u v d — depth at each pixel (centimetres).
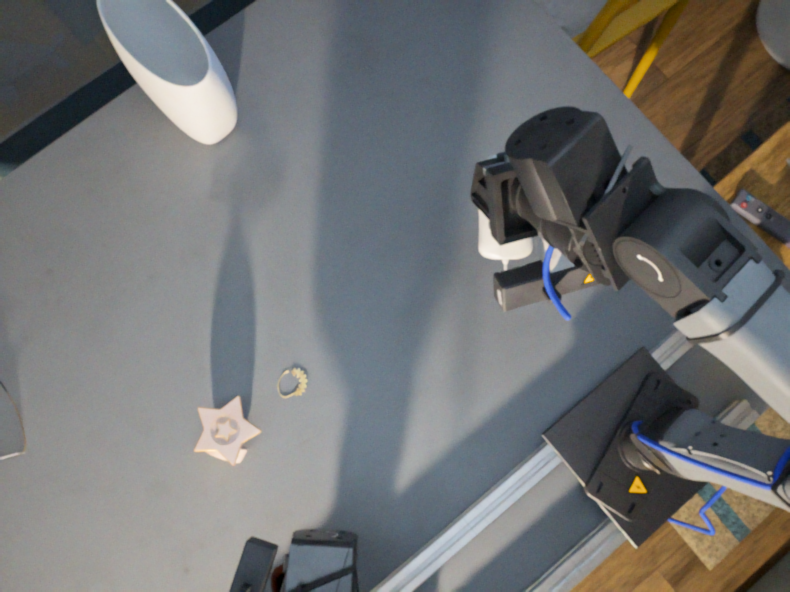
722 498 158.3
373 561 81.7
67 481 83.5
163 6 79.6
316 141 93.1
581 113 43.5
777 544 156.5
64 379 86.1
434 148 92.9
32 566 81.3
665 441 65.0
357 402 85.7
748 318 38.9
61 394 85.7
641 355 83.4
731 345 39.9
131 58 73.6
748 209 124.8
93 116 93.7
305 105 94.2
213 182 91.7
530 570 81.6
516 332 87.6
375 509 83.0
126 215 90.7
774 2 183.7
